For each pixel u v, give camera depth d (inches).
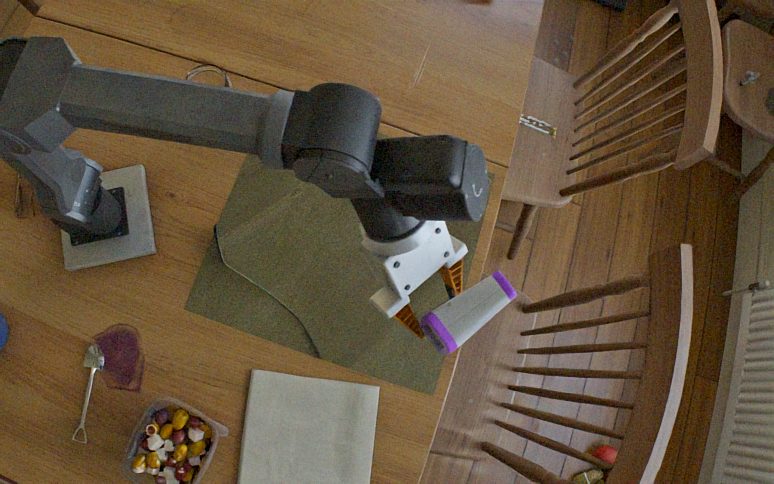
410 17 36.43
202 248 31.13
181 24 34.86
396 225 16.58
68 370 28.64
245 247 31.30
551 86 49.99
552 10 74.27
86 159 25.19
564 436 58.79
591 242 65.25
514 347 43.22
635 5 76.53
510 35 36.81
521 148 47.92
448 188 14.04
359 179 13.88
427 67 35.46
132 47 34.14
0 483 51.72
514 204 65.65
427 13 36.65
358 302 31.03
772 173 63.88
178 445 26.23
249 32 35.07
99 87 13.82
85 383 28.56
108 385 28.66
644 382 28.05
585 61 72.39
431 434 29.48
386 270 17.58
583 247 64.98
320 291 31.01
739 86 52.92
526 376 60.32
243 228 31.58
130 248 30.06
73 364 28.76
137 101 13.76
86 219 25.94
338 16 35.95
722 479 51.34
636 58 41.09
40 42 14.31
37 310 29.32
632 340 62.43
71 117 14.05
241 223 31.64
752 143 69.19
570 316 62.57
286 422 28.88
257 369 29.65
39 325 29.12
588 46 73.18
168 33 34.61
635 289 31.97
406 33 36.04
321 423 29.02
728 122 72.58
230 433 28.62
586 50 72.94
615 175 39.28
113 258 29.84
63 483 26.96
